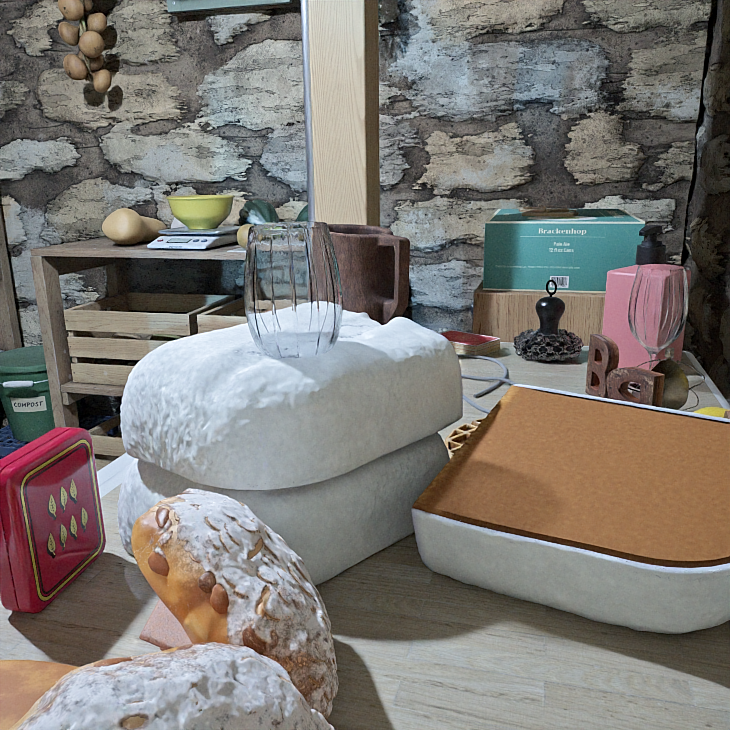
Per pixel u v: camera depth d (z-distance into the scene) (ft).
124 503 1.563
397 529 1.594
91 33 6.570
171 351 1.512
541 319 3.100
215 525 1.081
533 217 4.287
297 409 1.336
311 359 1.434
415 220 6.774
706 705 1.107
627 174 6.179
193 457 1.371
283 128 6.887
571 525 1.271
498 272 4.112
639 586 1.187
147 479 1.529
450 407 1.661
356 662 1.216
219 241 6.118
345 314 1.823
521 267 4.072
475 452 1.517
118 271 7.472
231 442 1.330
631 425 1.529
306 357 1.437
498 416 1.635
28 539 1.310
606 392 2.469
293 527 1.388
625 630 1.289
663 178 6.129
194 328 6.372
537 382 2.787
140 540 1.078
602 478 1.380
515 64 6.189
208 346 1.506
